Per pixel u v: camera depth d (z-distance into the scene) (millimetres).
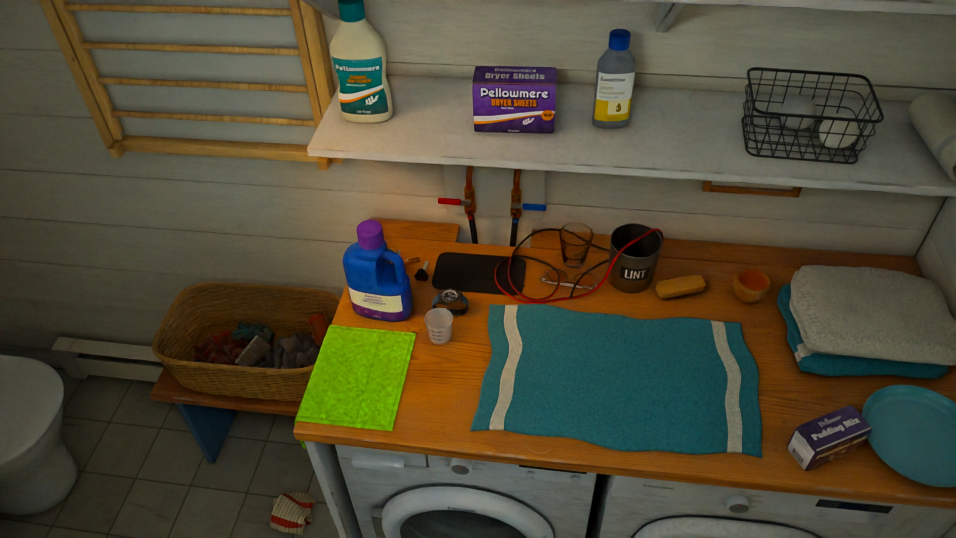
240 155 1892
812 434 1424
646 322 1731
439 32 1618
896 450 1470
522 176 1845
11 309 2630
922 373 1566
